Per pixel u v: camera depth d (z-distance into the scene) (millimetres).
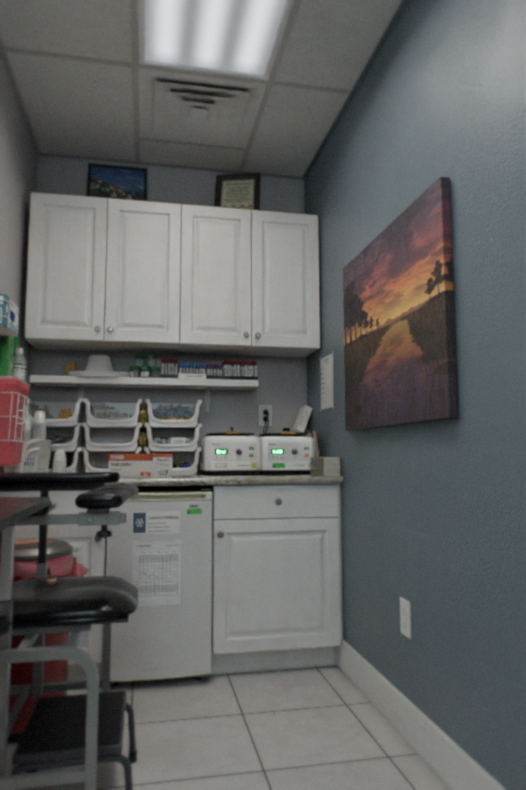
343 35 2430
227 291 3180
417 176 2135
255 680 2679
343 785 1826
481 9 1739
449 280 1858
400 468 2229
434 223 1924
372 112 2581
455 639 1815
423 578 2030
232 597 2720
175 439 3139
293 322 3235
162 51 2525
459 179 1844
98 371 3097
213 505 2755
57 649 1460
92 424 3046
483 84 1721
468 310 1778
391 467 2310
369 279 2480
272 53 2532
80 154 3384
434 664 1942
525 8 1534
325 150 3263
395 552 2259
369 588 2510
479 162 1734
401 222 2176
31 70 2644
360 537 2625
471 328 1760
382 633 2366
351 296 2695
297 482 2813
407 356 2104
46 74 2673
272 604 2750
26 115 2985
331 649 2878
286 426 3498
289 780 1855
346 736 2144
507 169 1598
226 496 2761
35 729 1716
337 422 2970
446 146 1929
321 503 2848
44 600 1618
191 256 3160
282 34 2418
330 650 2877
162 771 1910
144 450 3080
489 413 1659
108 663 2037
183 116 3003
